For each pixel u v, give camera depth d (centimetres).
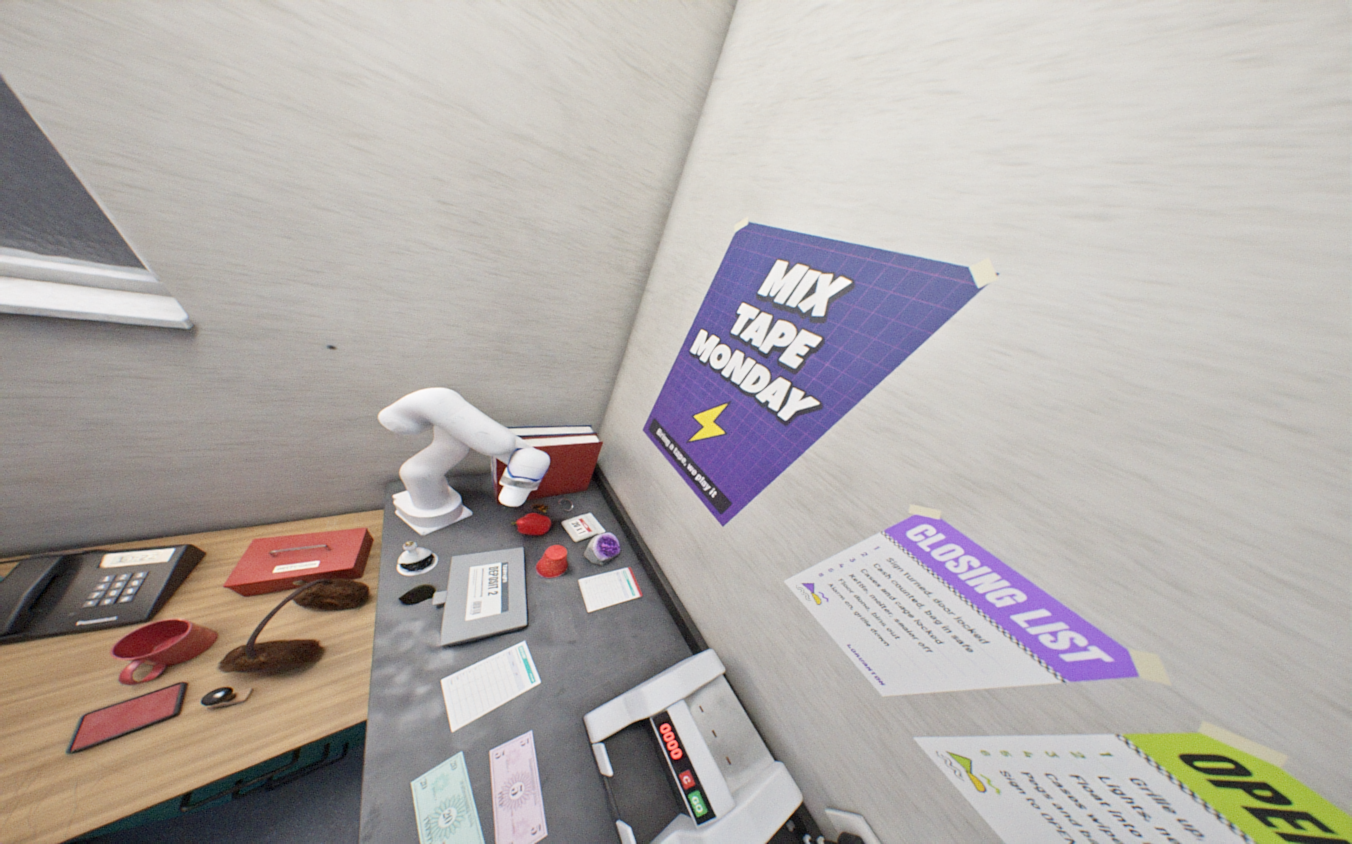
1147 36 22.1
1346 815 19.9
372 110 42.2
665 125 55.5
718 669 60.0
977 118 29.1
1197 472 22.6
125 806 48.3
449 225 54.3
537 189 55.3
